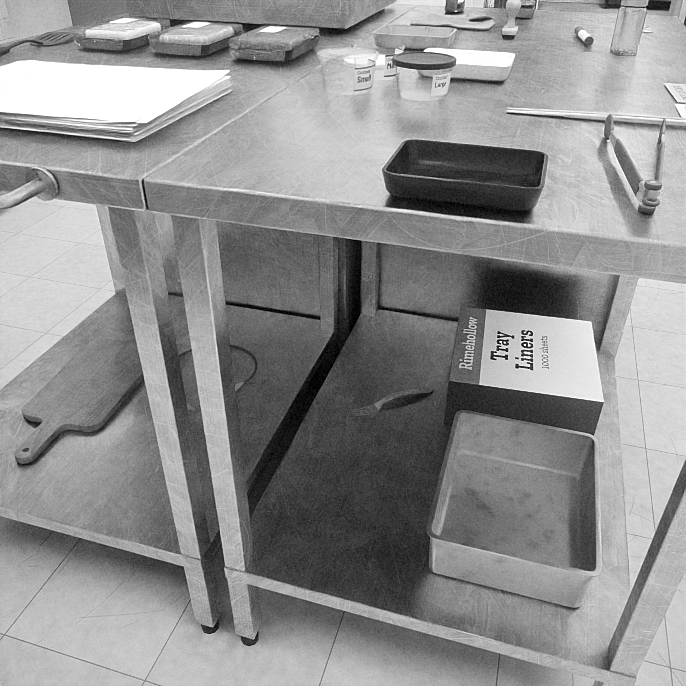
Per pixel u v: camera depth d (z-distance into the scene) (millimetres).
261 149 795
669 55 1292
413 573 1082
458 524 1164
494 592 1053
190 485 1015
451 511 1189
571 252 616
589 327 1486
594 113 915
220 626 1251
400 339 1657
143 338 858
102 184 730
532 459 1278
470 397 1330
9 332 2091
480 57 1177
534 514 1184
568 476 1263
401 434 1362
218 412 893
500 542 1132
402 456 1309
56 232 2717
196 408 1428
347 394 1471
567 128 875
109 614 1270
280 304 1754
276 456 1632
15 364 1948
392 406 1437
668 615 1275
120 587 1320
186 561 1113
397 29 1416
